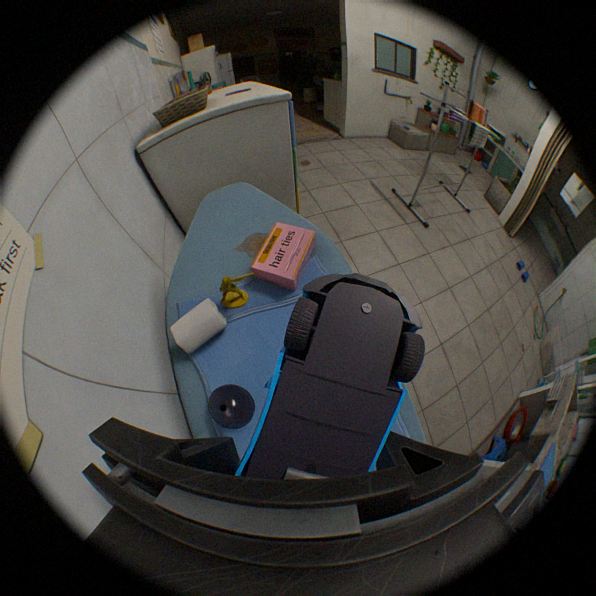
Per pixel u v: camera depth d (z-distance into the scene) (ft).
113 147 0.750
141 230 1.280
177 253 1.982
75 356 0.440
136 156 1.180
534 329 3.458
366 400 0.231
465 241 4.702
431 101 4.685
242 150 1.670
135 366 0.849
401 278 4.335
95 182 0.641
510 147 3.854
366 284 0.297
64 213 0.402
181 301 1.291
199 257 1.427
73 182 0.410
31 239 0.171
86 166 0.490
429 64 2.154
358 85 4.382
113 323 0.777
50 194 0.234
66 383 0.329
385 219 4.987
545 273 4.176
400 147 6.683
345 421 0.225
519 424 2.230
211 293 1.312
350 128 6.399
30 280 0.195
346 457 0.209
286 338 0.249
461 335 3.755
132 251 1.112
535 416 1.708
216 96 1.477
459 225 4.933
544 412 1.054
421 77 3.290
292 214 1.526
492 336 3.645
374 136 6.929
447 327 3.854
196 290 1.327
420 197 5.355
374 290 0.273
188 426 1.083
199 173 1.706
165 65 1.135
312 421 0.227
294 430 0.224
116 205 0.928
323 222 4.991
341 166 5.947
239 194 1.661
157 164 1.378
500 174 5.729
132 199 1.158
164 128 1.126
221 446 0.226
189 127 1.214
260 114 1.363
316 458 0.211
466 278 4.263
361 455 0.209
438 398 3.323
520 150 3.077
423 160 6.333
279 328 1.201
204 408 1.045
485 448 2.463
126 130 0.871
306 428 0.224
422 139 6.090
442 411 3.204
